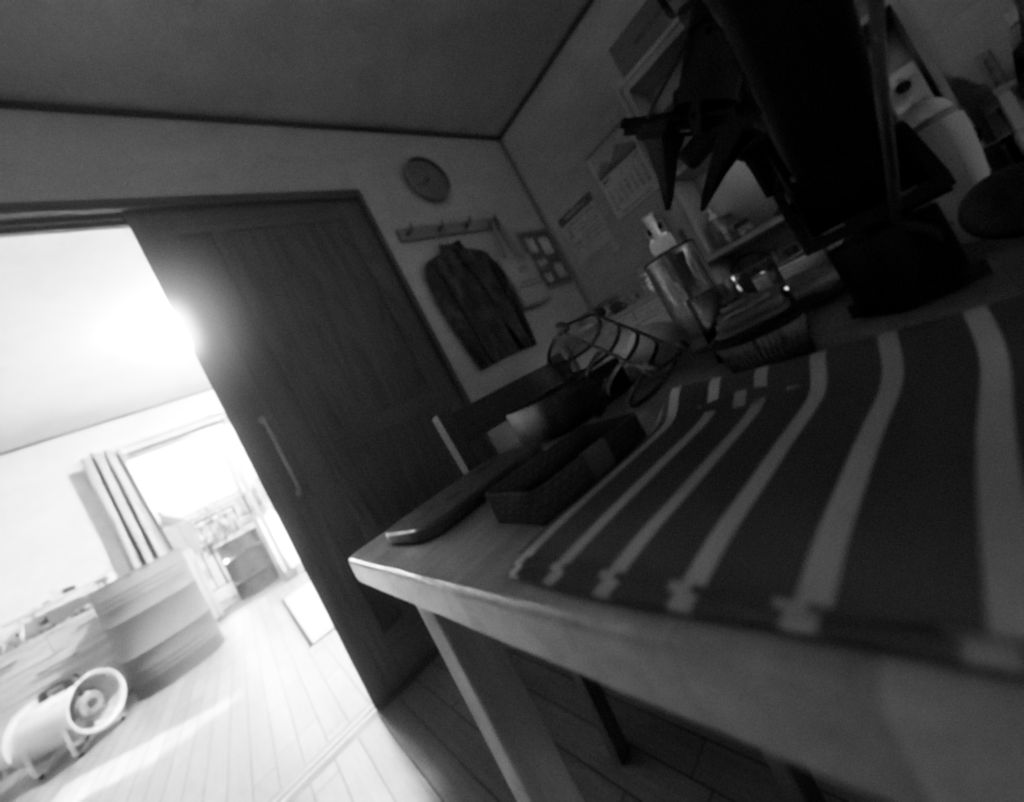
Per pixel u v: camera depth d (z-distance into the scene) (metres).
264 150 1.702
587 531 0.178
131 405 3.803
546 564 0.171
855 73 0.227
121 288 2.270
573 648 0.139
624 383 0.524
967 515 0.090
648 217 0.524
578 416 0.462
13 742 2.294
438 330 1.916
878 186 0.272
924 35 1.329
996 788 0.061
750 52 0.224
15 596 3.207
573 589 0.145
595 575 0.144
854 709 0.073
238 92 1.575
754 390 0.235
